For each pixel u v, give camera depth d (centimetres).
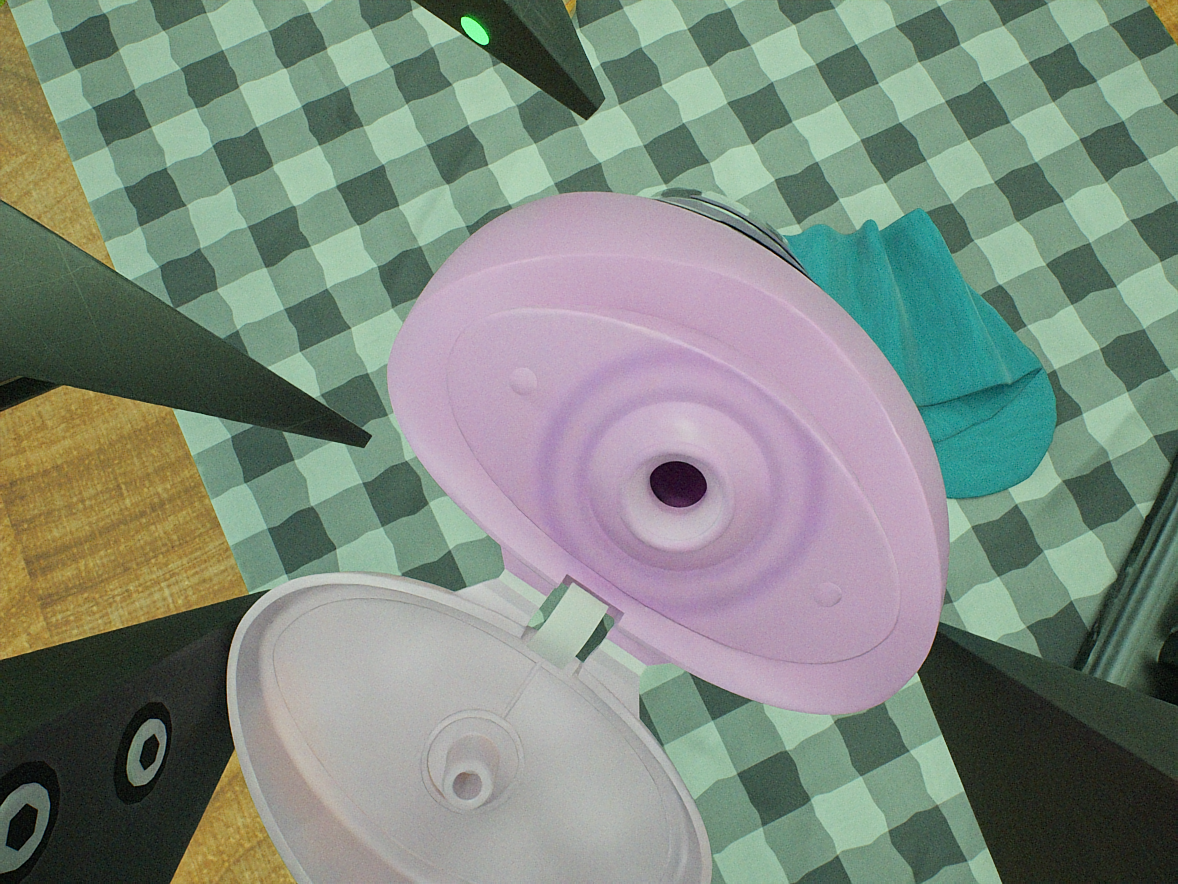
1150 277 37.3
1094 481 35.7
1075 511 35.5
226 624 8.3
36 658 6.9
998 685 8.0
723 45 39.8
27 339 9.6
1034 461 35.6
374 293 38.0
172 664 7.2
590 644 34.9
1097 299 37.1
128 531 36.4
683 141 39.0
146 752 6.8
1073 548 35.2
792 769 33.9
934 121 38.8
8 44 40.8
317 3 40.7
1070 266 37.5
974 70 39.3
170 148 39.5
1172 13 39.7
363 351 37.5
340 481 36.5
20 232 9.4
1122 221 37.8
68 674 6.6
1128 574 34.0
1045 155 38.4
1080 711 6.9
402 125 39.5
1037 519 35.5
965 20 39.8
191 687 7.6
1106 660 32.8
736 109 39.2
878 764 33.8
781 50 39.7
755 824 33.5
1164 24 39.6
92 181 39.3
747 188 38.5
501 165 39.0
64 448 37.1
